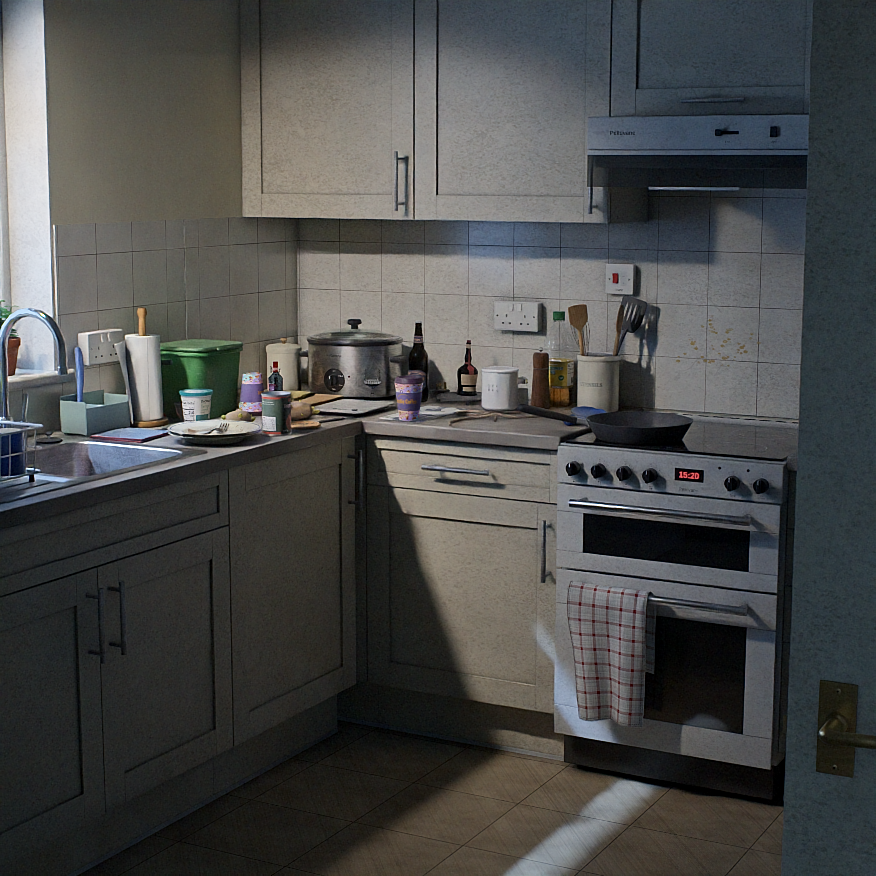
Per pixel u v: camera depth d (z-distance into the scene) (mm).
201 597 4039
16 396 4227
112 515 3717
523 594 4461
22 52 4261
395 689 4765
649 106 4384
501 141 4609
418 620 4629
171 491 3889
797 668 1825
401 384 4542
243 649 4202
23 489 3604
